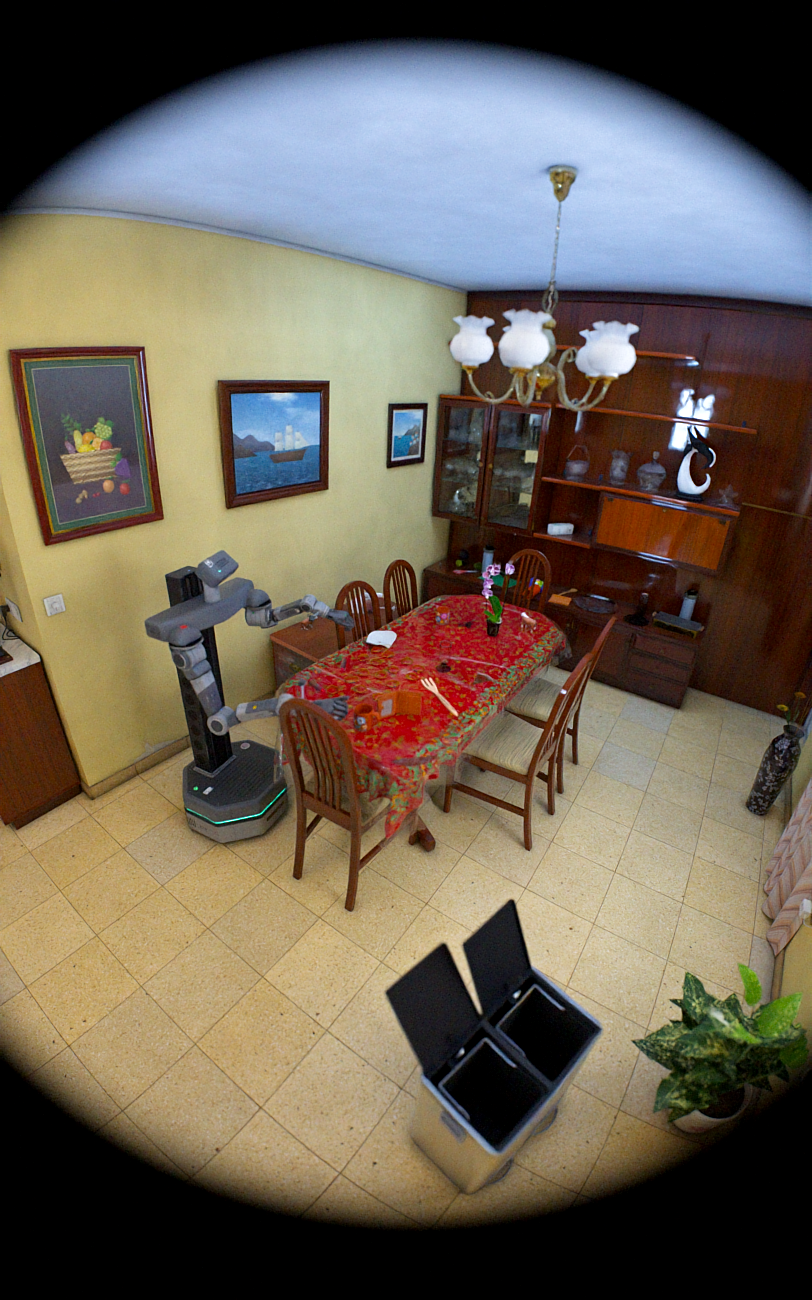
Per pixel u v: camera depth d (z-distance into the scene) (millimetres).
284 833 2519
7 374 1746
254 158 1400
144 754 2809
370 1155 1364
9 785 2274
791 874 2020
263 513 2976
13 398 1794
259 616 2272
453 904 2219
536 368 1611
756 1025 1298
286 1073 1573
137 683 2648
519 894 2277
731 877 2363
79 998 1702
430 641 2784
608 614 3774
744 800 2845
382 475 3716
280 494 2991
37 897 2055
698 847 2536
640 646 3631
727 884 2327
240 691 3257
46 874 2166
